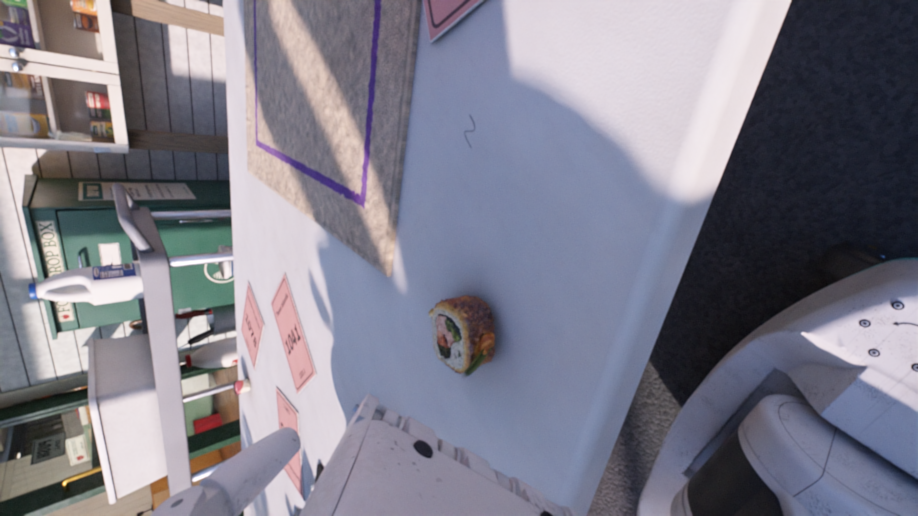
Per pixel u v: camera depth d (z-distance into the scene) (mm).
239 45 581
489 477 110
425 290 299
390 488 80
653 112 163
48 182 1964
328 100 375
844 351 393
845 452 390
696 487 470
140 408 1114
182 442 1165
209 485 109
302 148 437
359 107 333
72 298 1103
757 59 154
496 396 254
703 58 148
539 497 116
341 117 360
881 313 370
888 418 375
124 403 1080
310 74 399
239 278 754
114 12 2006
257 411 771
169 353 1050
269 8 462
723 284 792
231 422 2415
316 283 463
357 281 383
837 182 652
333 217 397
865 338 380
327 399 480
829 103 648
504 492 106
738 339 783
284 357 594
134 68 2130
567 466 218
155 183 2243
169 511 98
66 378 2434
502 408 251
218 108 2442
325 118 385
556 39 192
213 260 1053
